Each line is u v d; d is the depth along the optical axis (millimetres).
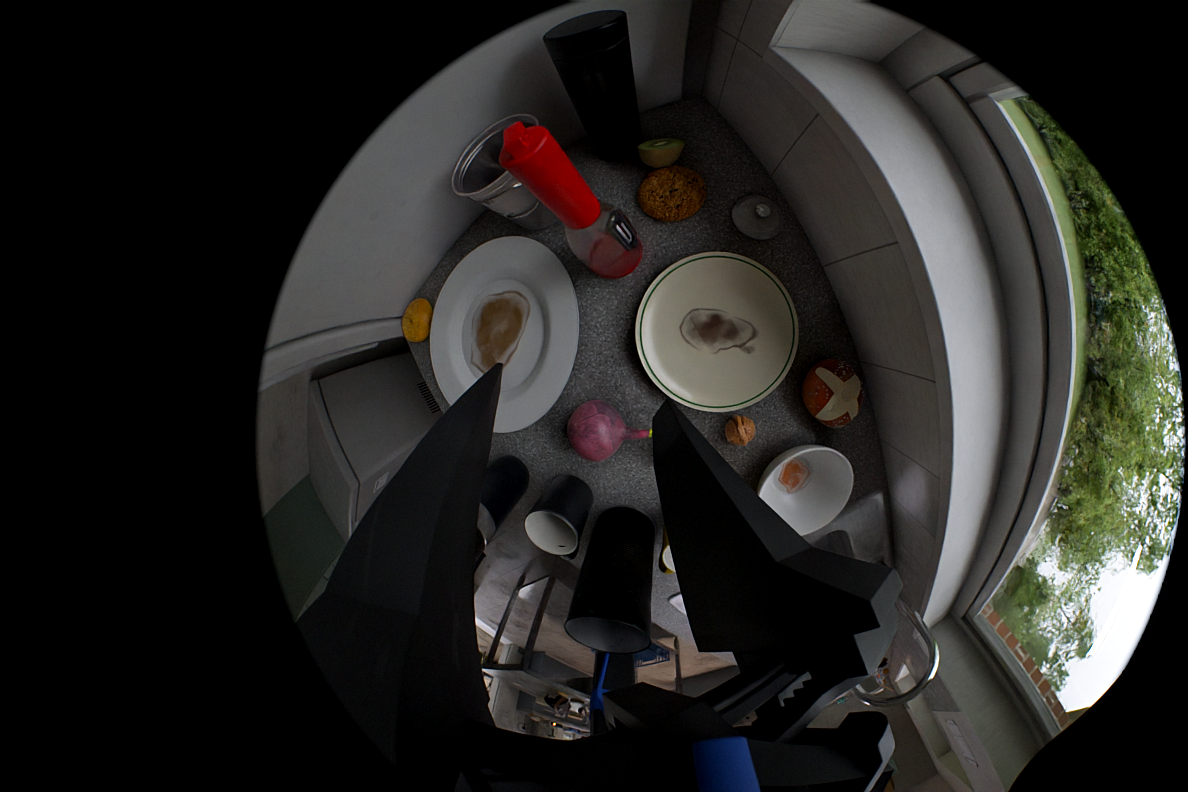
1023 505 251
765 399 358
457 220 152
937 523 317
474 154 69
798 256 286
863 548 530
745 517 58
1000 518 308
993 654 329
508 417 287
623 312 287
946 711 376
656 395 334
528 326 263
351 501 307
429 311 203
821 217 223
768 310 303
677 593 491
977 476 265
